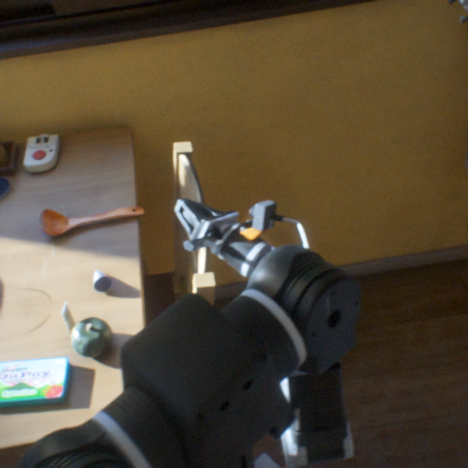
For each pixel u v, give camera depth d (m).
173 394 0.719
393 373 2.142
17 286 1.526
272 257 0.856
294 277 0.833
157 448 0.724
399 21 1.788
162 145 1.944
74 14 1.706
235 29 1.744
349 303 0.847
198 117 1.899
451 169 2.137
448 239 2.338
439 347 2.186
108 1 1.690
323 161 2.054
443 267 2.380
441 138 2.054
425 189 2.178
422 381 2.117
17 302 1.498
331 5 1.713
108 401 1.328
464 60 1.889
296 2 1.711
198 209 1.156
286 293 0.826
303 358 0.822
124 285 1.501
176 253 1.845
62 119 1.850
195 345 0.753
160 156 1.968
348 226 2.241
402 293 2.326
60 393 1.326
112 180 1.714
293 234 2.233
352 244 2.297
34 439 1.292
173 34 1.732
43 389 1.335
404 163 2.098
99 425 0.744
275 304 0.808
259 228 1.079
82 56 1.741
